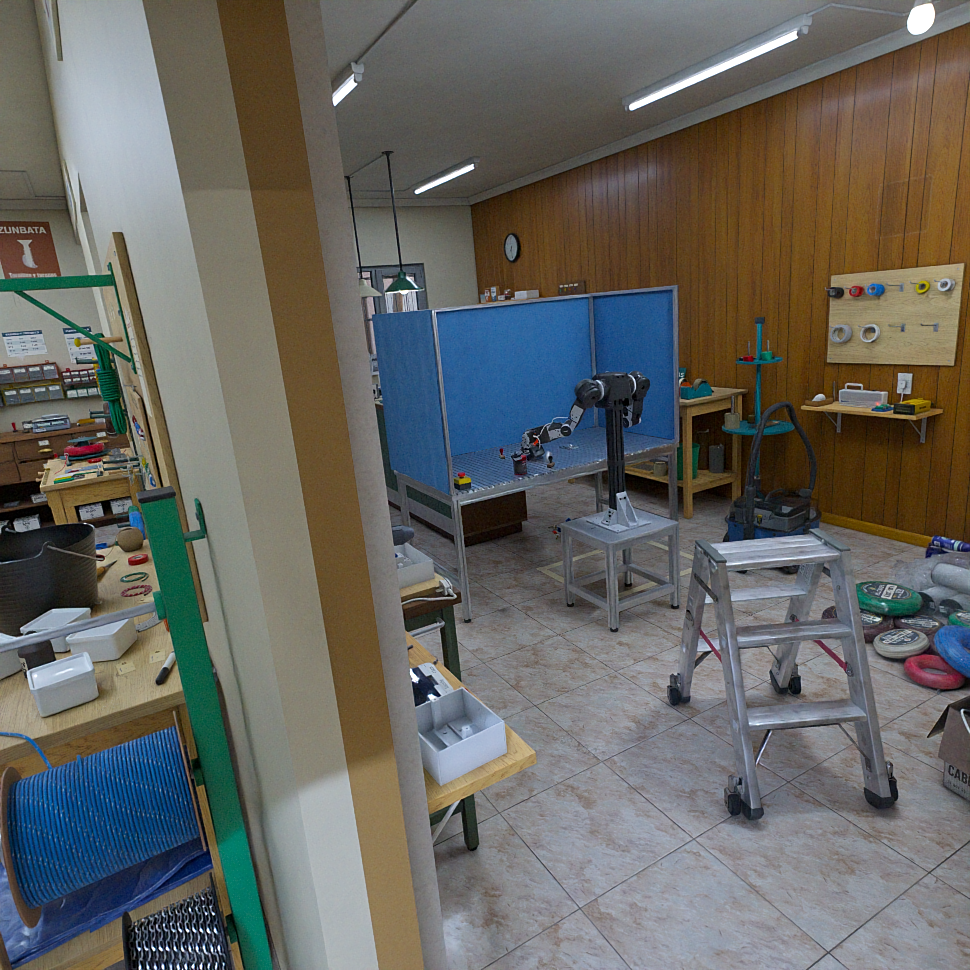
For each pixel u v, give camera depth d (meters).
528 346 4.368
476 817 2.093
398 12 2.722
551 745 2.564
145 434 1.626
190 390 0.900
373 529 0.882
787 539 2.331
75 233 5.508
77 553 1.897
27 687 1.604
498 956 1.775
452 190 7.004
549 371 4.476
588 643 3.275
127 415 3.613
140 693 1.525
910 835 2.036
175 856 1.749
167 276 0.851
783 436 4.702
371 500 0.873
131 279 1.329
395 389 3.755
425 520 5.248
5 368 5.856
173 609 1.110
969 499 3.771
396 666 0.937
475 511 4.681
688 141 4.896
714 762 2.399
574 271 6.291
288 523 0.723
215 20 0.609
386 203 7.157
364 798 0.834
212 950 1.206
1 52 2.810
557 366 4.504
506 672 3.089
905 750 2.383
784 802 2.195
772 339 4.621
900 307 3.855
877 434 4.133
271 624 0.735
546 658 3.175
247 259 0.656
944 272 3.633
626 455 3.896
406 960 0.912
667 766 2.399
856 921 1.789
